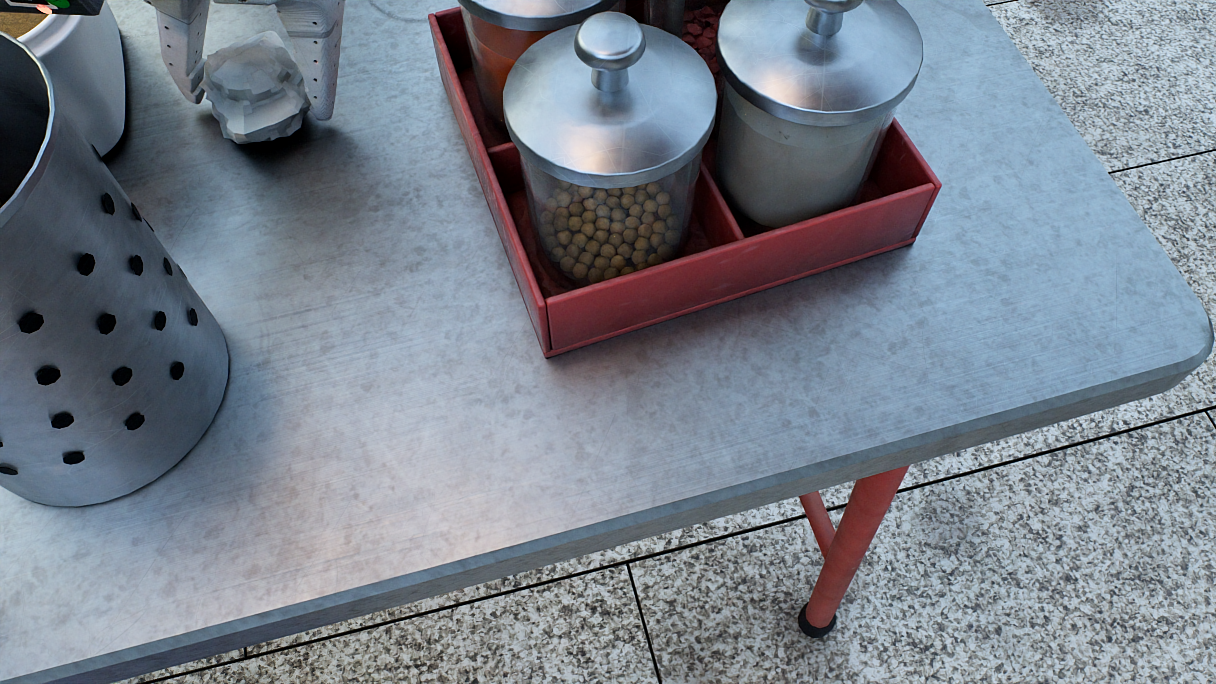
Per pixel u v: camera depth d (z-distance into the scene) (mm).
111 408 271
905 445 316
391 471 311
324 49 349
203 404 311
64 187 228
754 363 330
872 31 292
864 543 571
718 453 313
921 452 325
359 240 360
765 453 312
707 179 333
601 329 328
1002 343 333
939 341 334
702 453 313
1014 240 357
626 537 314
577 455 313
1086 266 350
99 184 247
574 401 323
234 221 366
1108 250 354
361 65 410
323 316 342
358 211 368
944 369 328
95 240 242
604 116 274
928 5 426
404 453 314
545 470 310
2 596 290
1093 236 357
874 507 514
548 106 278
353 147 385
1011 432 335
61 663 280
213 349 317
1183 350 331
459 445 315
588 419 320
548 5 305
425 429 318
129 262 260
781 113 286
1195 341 333
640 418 320
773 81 285
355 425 320
